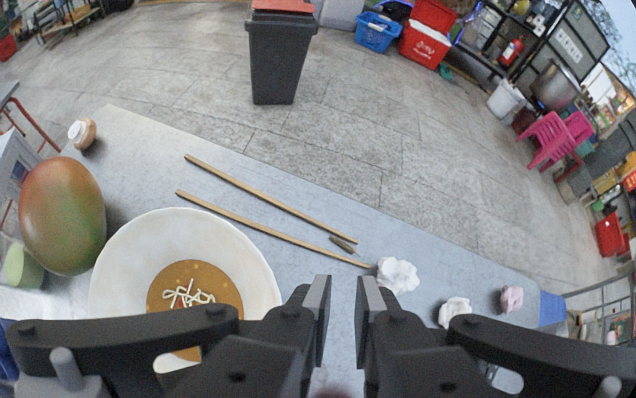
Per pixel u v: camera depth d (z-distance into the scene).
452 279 0.233
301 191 0.251
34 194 0.091
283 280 0.203
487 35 1.557
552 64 0.967
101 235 0.138
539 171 1.466
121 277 0.133
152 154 0.236
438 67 1.758
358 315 0.069
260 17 0.608
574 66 0.903
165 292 0.158
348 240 0.232
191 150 0.249
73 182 0.124
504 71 1.658
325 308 0.061
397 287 0.193
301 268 0.212
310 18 0.640
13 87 0.239
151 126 0.255
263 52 0.747
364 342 0.054
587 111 1.299
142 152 0.235
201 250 0.173
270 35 0.678
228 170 0.246
